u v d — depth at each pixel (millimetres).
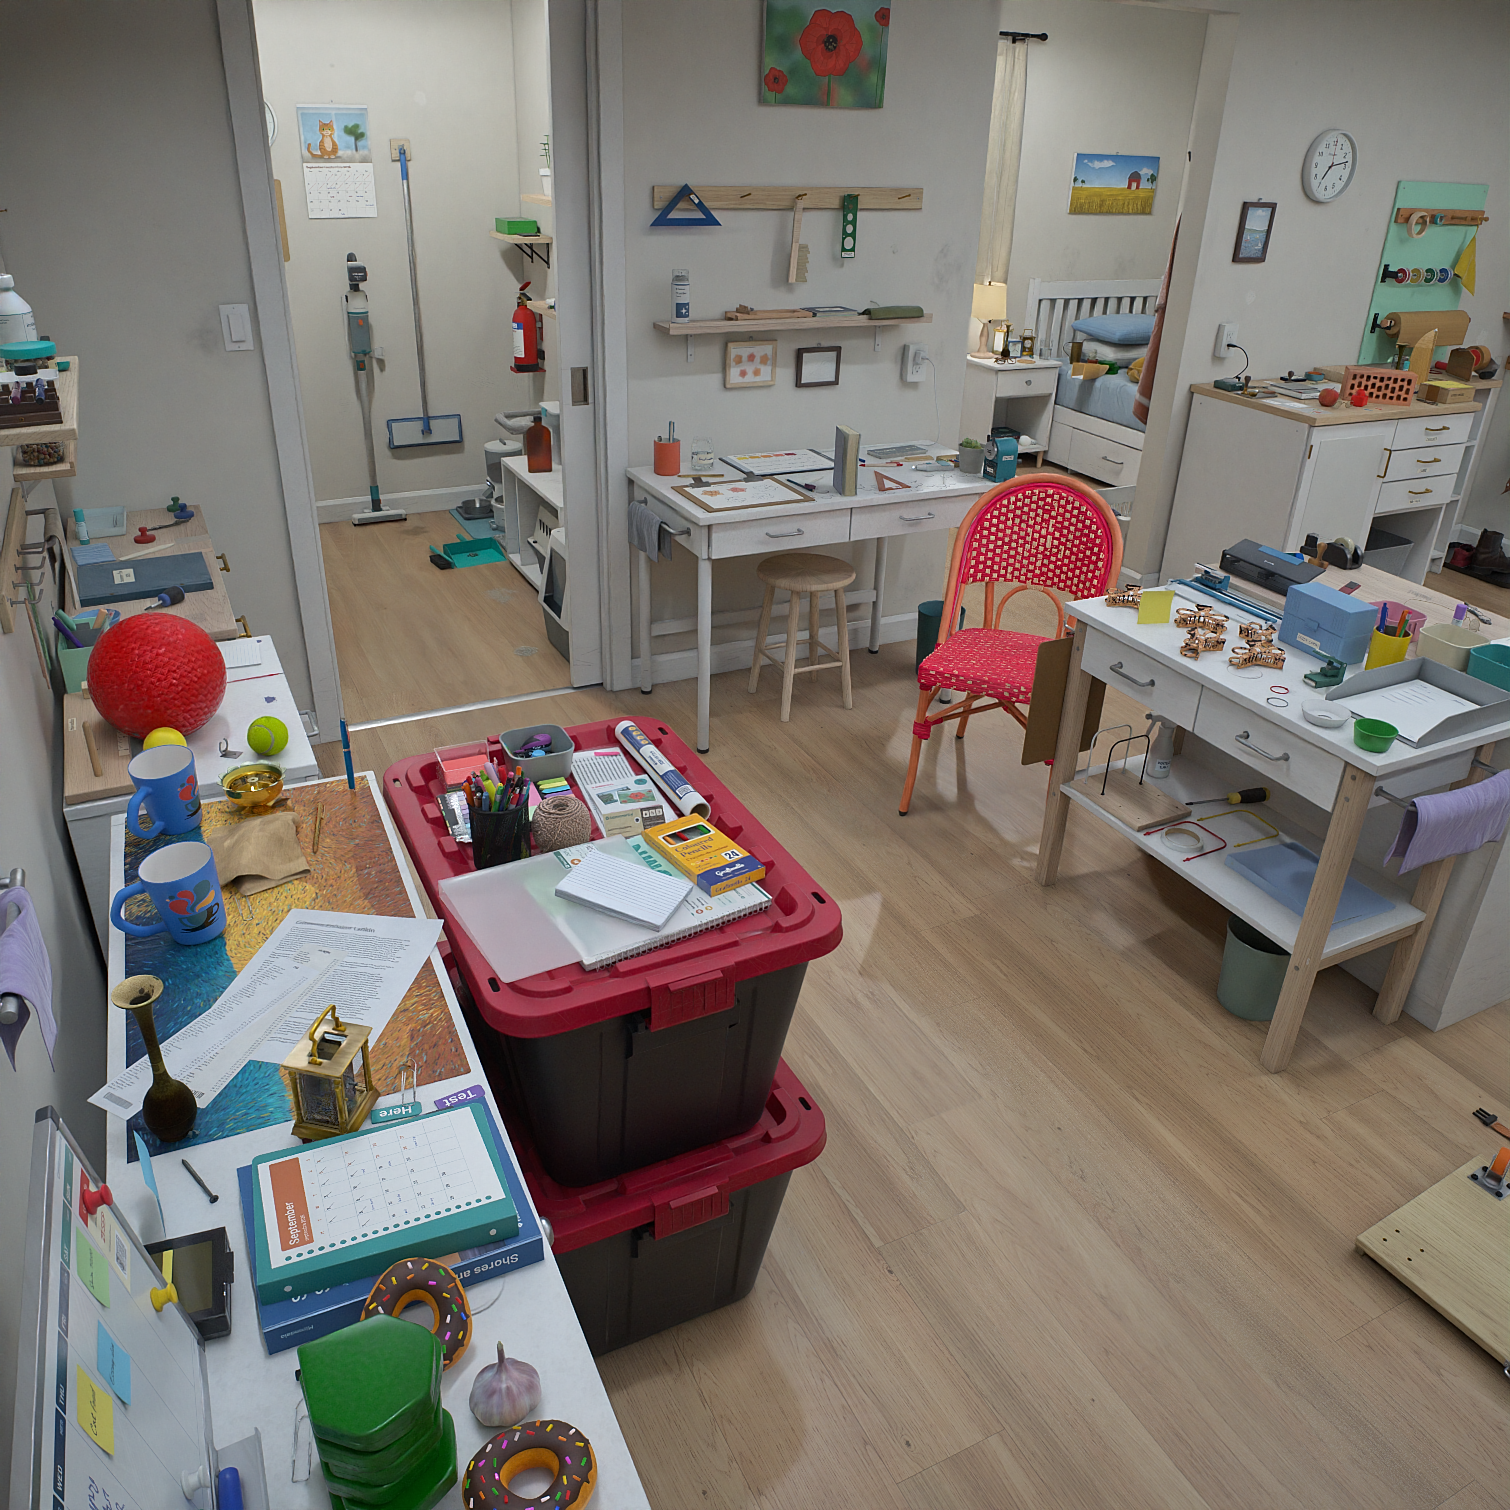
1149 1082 2428
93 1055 1724
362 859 1720
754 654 3943
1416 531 4800
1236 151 4199
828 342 3810
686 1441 1734
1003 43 5842
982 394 6467
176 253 2906
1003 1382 1831
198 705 1962
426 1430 884
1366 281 4757
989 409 6438
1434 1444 1747
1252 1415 1788
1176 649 2522
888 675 4171
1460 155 4697
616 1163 1668
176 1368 926
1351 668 2463
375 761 3519
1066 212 6578
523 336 5283
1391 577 2927
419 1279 1035
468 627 4442
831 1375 1835
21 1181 1092
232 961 1506
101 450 3017
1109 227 6746
